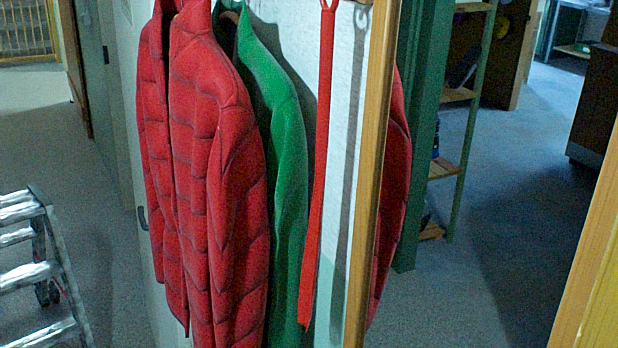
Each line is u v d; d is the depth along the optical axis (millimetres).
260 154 848
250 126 821
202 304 1014
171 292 1236
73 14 3966
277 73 843
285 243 933
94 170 3946
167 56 1128
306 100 931
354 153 820
